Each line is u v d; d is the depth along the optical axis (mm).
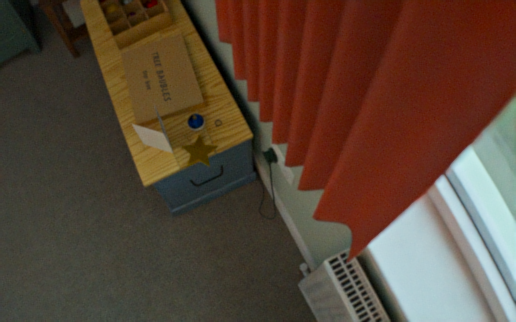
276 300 1566
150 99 1351
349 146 433
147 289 1578
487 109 241
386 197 510
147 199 1719
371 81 411
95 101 1898
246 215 1696
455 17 237
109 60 1449
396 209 444
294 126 606
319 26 396
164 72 1390
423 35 257
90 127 1846
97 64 1979
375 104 345
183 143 1324
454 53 272
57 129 1844
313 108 558
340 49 359
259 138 1498
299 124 598
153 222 1682
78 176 1756
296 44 498
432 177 335
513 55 214
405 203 409
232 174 1592
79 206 1704
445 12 234
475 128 256
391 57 285
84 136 1829
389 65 294
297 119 584
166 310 1547
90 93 1915
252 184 1745
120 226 1674
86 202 1711
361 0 296
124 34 1406
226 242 1654
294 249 1643
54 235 1652
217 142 1325
